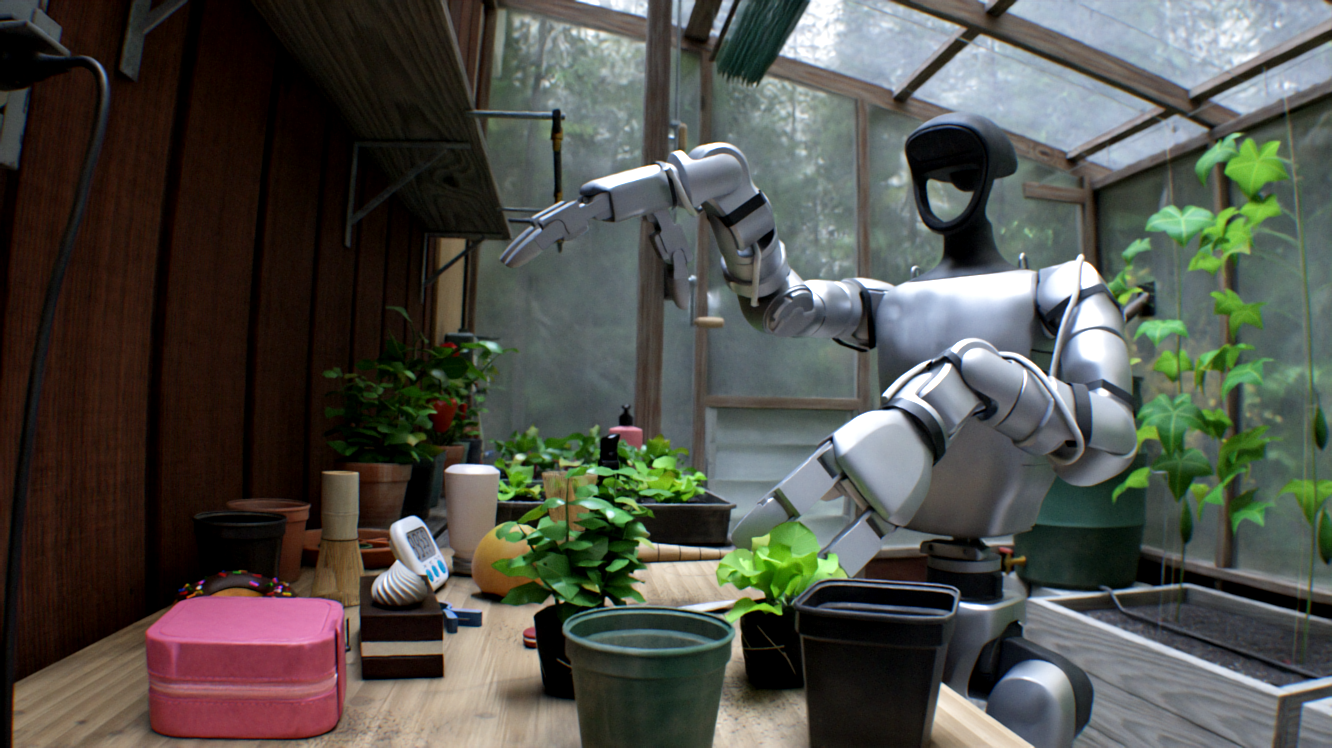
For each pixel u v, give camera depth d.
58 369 0.479
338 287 1.194
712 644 0.342
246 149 0.795
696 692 0.340
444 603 0.633
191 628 0.373
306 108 0.981
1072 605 2.307
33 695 0.366
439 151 1.239
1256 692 1.397
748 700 0.468
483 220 1.787
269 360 0.904
